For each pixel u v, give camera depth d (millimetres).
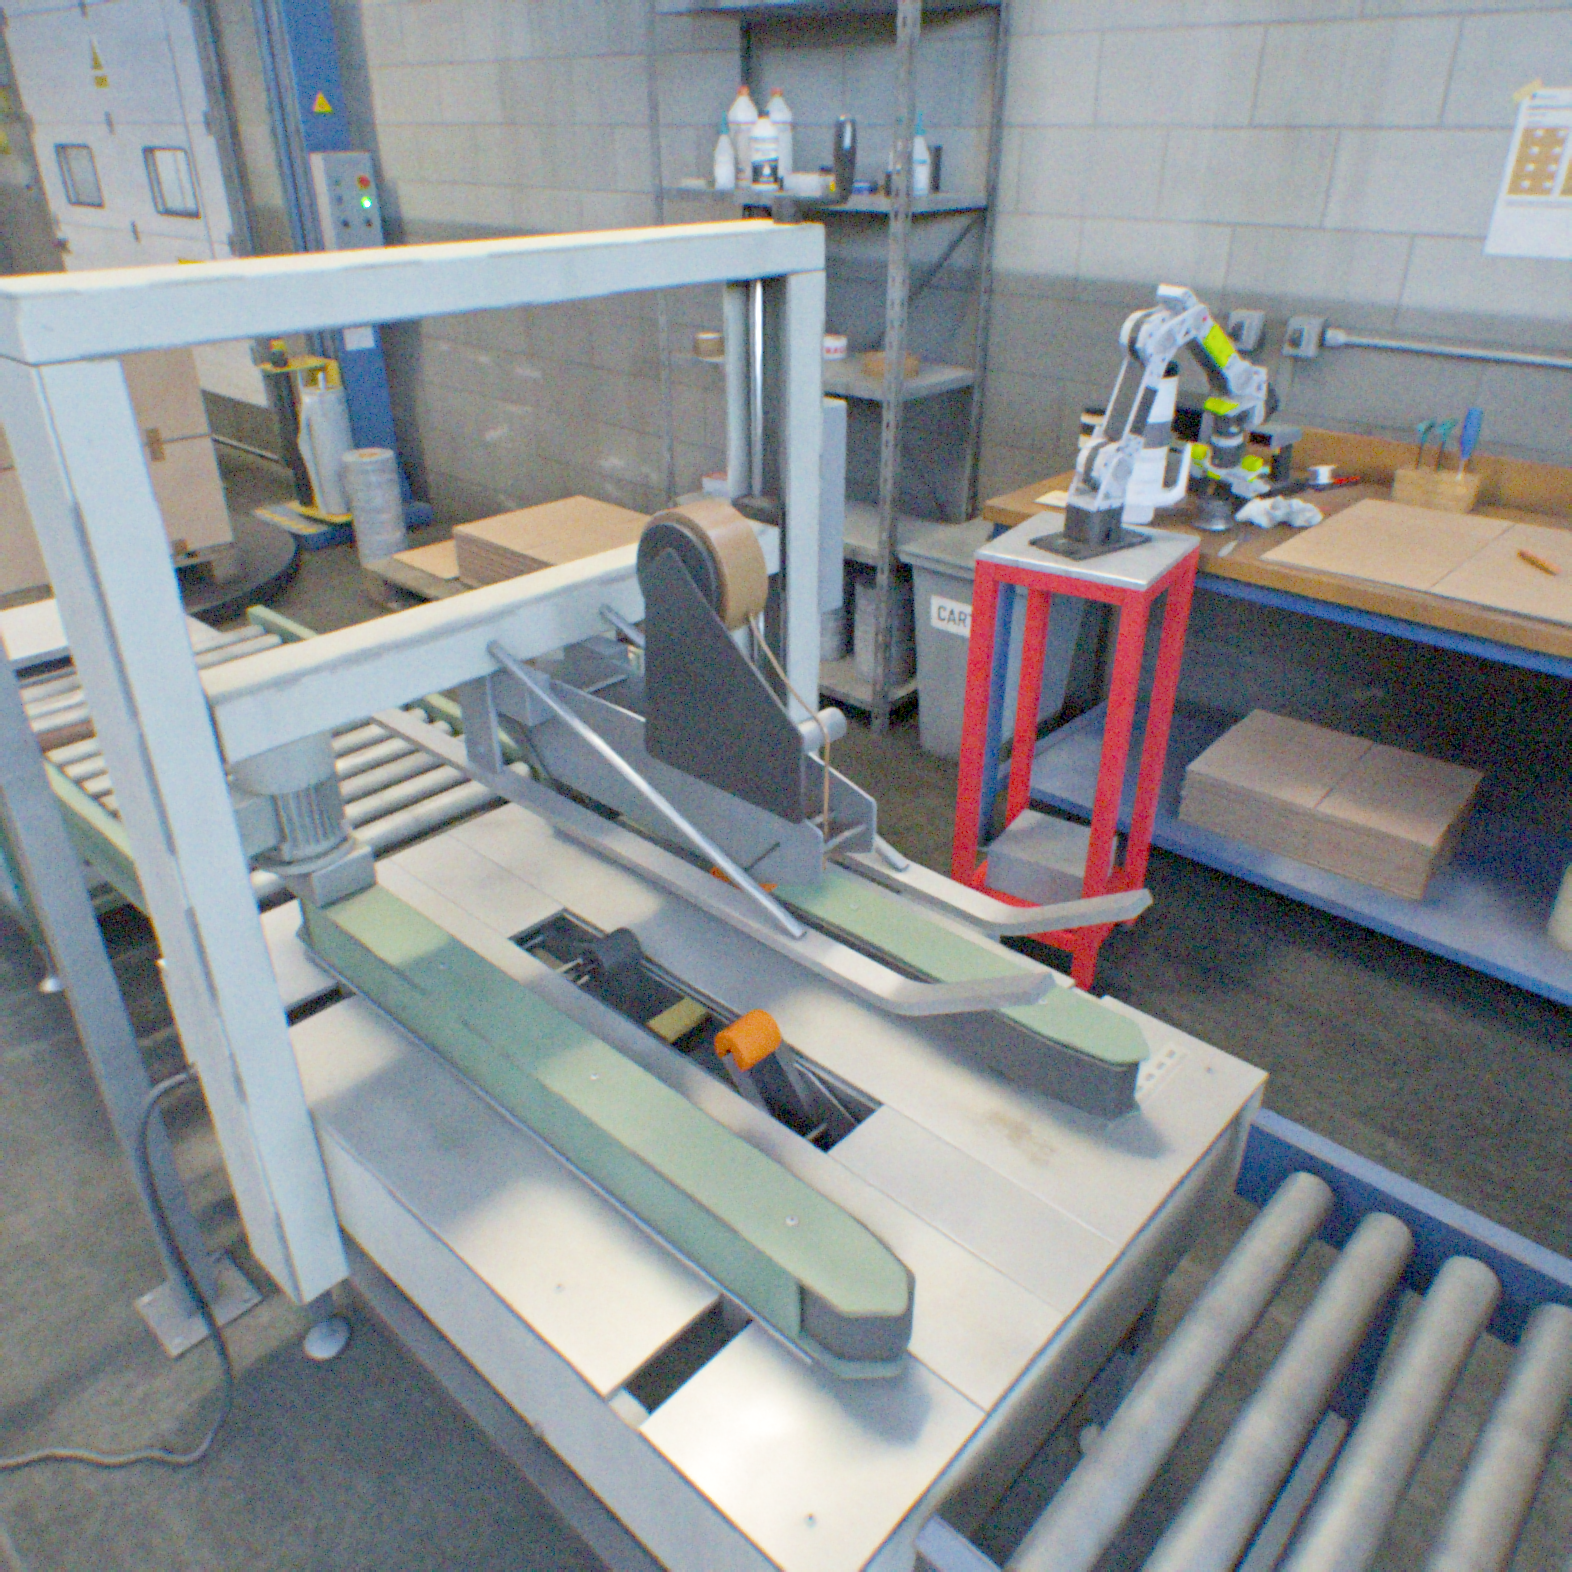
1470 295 2550
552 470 4931
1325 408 2825
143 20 5771
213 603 4392
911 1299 981
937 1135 1244
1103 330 3127
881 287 3542
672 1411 979
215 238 6043
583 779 1302
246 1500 1612
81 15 6177
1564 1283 1071
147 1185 1473
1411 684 2913
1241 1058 2371
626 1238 1131
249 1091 1208
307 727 1136
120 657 981
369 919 1415
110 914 2802
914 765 3448
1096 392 3200
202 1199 2062
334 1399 1740
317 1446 1678
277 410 6242
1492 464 2603
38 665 2450
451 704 2131
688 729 1138
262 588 4602
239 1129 1247
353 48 4845
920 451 3653
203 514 4442
